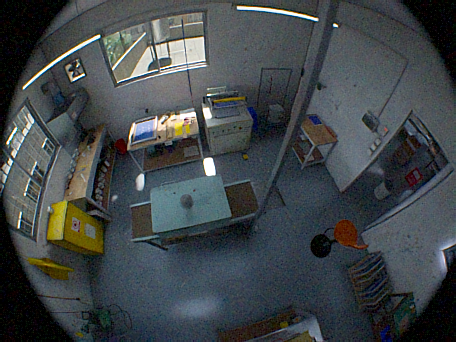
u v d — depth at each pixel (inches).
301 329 46.15
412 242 53.21
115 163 128.56
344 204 113.50
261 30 92.92
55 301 32.31
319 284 81.89
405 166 139.20
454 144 27.08
